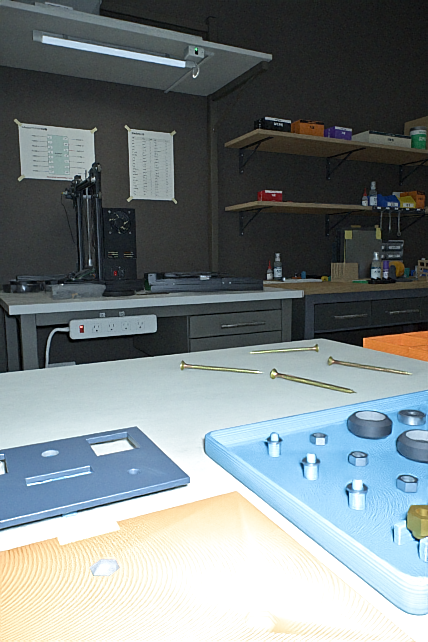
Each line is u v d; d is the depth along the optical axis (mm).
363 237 2249
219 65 1914
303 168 2582
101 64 1890
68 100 2019
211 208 2319
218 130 2338
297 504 187
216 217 2333
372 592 154
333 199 2694
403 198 2700
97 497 196
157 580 142
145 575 145
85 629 124
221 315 1637
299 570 146
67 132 2030
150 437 288
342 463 242
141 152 2180
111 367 472
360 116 2715
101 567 153
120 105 2116
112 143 2119
